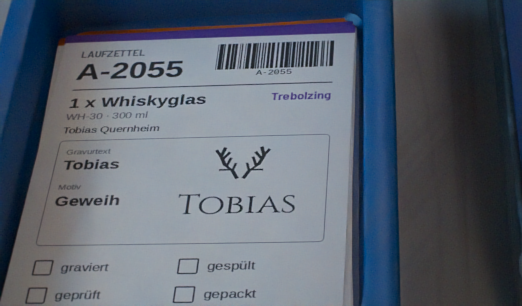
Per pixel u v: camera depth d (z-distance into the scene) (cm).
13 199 45.6
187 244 43.5
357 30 50.2
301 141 46.1
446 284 42.4
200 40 50.2
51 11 50.6
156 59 49.7
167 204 44.8
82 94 48.9
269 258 42.8
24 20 48.7
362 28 50.0
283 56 49.1
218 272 42.6
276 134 46.5
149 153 46.5
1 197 44.3
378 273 39.1
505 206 44.3
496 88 45.1
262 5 50.7
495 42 44.4
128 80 49.1
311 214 43.8
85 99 48.7
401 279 42.7
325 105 47.2
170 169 45.9
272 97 47.7
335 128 46.3
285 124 46.7
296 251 42.8
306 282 42.0
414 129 47.1
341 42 49.3
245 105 47.6
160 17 51.4
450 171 45.6
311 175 45.0
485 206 44.4
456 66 49.0
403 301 42.1
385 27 46.3
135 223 44.4
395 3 51.7
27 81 47.8
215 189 45.0
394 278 38.9
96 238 44.1
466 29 50.3
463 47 49.6
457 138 46.6
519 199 37.8
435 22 50.7
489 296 41.9
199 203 44.7
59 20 51.2
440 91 48.2
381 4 47.1
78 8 51.2
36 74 49.0
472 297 41.9
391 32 46.1
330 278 42.0
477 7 51.0
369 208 40.8
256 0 50.6
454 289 42.2
